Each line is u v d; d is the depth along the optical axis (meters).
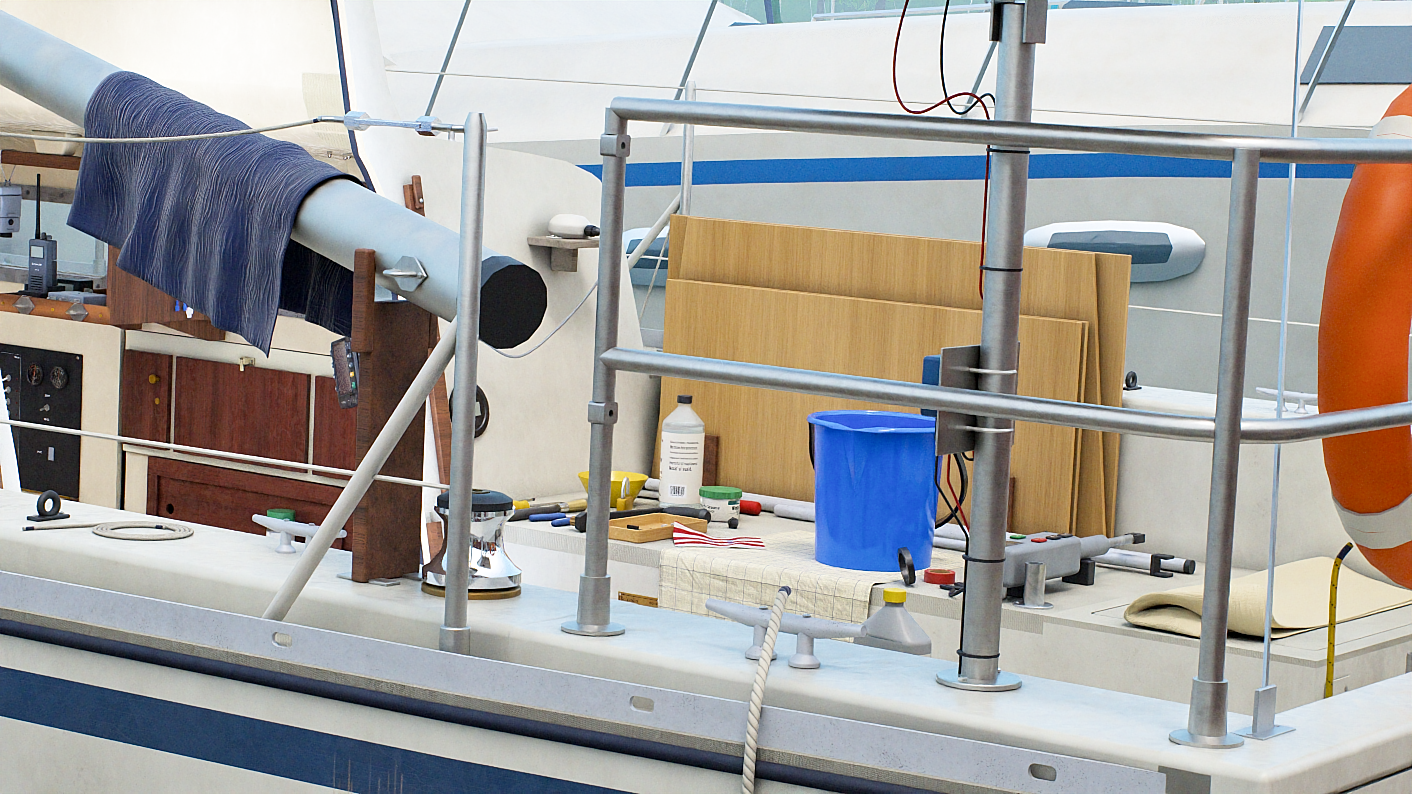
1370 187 3.337
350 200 3.723
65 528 3.984
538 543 6.095
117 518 4.083
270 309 3.829
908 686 3.257
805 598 5.720
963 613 3.294
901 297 6.412
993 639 3.273
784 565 5.814
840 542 5.812
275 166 3.837
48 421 7.966
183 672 3.604
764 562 5.837
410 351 3.716
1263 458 6.010
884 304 6.376
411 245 3.605
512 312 3.527
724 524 6.283
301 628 3.518
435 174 6.382
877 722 3.191
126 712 3.656
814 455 5.883
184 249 3.981
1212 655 3.040
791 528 6.274
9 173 7.949
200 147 3.951
